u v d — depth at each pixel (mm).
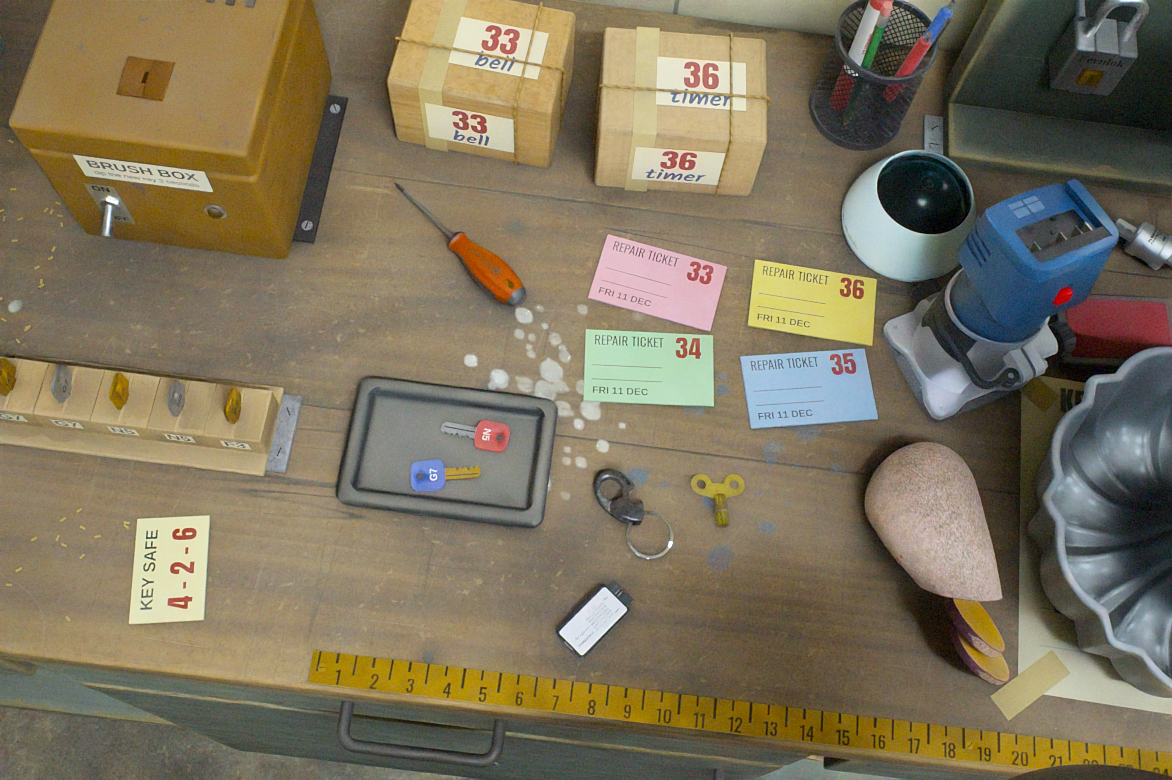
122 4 818
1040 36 916
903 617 848
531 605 832
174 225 881
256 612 816
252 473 848
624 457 878
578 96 997
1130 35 875
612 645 825
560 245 942
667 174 942
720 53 926
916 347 906
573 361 905
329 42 1000
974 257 779
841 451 893
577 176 967
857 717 818
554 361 904
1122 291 963
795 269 947
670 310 925
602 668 819
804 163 988
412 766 1470
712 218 962
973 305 809
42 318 887
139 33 810
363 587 828
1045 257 731
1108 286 964
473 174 961
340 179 950
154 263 911
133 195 845
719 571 851
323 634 814
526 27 922
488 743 1097
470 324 910
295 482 853
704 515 866
